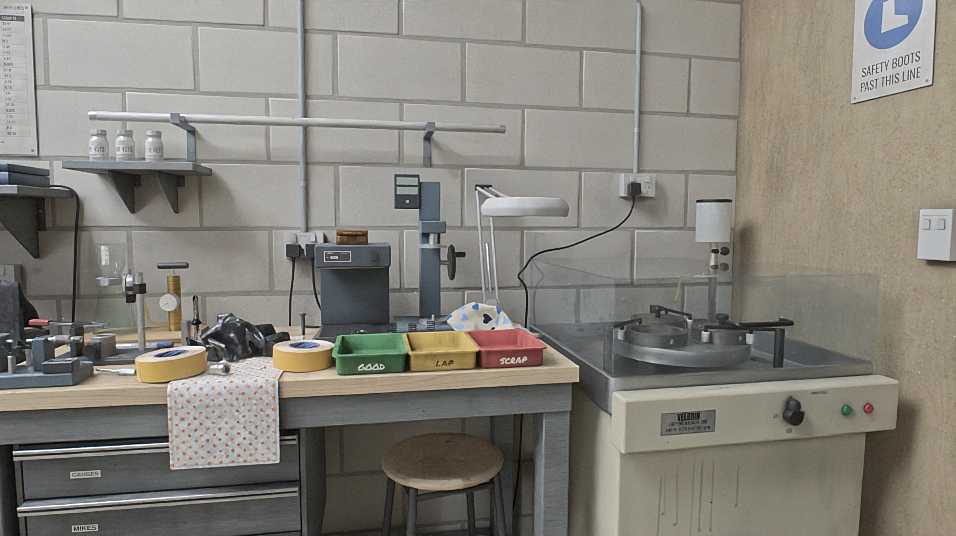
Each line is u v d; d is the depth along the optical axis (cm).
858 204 146.6
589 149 185.2
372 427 178.3
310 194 169.1
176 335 147.3
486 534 179.4
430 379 116.9
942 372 124.7
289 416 113.1
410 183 158.9
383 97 171.1
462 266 179.9
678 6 187.4
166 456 111.9
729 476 126.0
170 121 152.8
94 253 158.7
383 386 115.1
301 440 116.8
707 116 192.7
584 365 133.4
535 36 178.8
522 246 183.4
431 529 184.8
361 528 180.1
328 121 160.4
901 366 134.8
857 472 133.0
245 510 115.7
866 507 144.6
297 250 163.6
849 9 148.2
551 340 157.9
